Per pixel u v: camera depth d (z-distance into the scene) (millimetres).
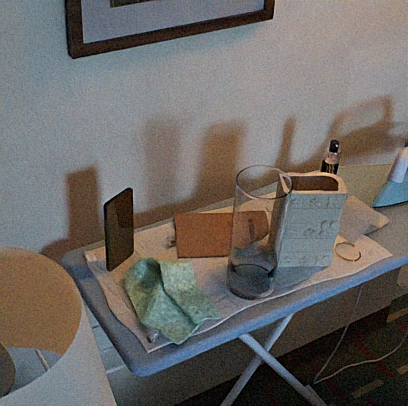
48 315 714
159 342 1290
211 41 1460
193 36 1429
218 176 1684
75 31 1263
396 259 1514
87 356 587
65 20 1263
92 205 1525
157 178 1583
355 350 2443
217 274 1446
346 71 1726
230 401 1849
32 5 1216
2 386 600
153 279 1411
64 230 1520
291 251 1452
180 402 2111
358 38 1687
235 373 2189
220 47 1481
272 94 1634
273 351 2239
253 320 1350
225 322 1339
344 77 1734
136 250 1494
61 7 1246
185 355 1284
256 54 1544
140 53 1384
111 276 1426
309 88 1689
